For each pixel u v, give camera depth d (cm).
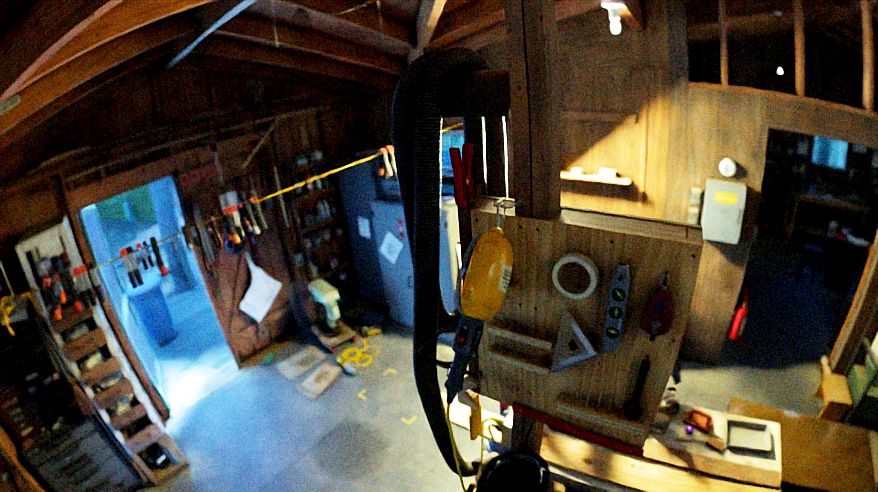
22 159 148.3
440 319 117.8
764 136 196.5
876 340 151.4
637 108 248.4
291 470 226.8
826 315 286.1
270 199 341.7
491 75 87.0
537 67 73.4
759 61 444.2
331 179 395.7
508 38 74.3
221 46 218.2
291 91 340.2
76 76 113.4
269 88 319.4
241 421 269.2
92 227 230.7
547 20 70.6
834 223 411.3
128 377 182.4
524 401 108.9
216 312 304.2
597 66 253.7
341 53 251.3
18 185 144.7
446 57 88.2
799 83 166.6
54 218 164.4
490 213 92.1
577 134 284.5
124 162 221.4
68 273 90.8
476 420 136.8
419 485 216.7
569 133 288.1
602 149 276.9
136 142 220.8
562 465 135.2
